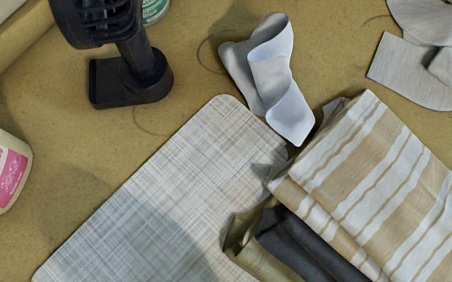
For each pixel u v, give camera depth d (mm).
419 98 439
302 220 374
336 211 363
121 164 411
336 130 402
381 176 379
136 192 400
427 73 449
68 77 441
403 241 356
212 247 385
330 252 360
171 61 449
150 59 376
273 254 364
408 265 350
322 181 383
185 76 443
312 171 389
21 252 380
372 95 428
